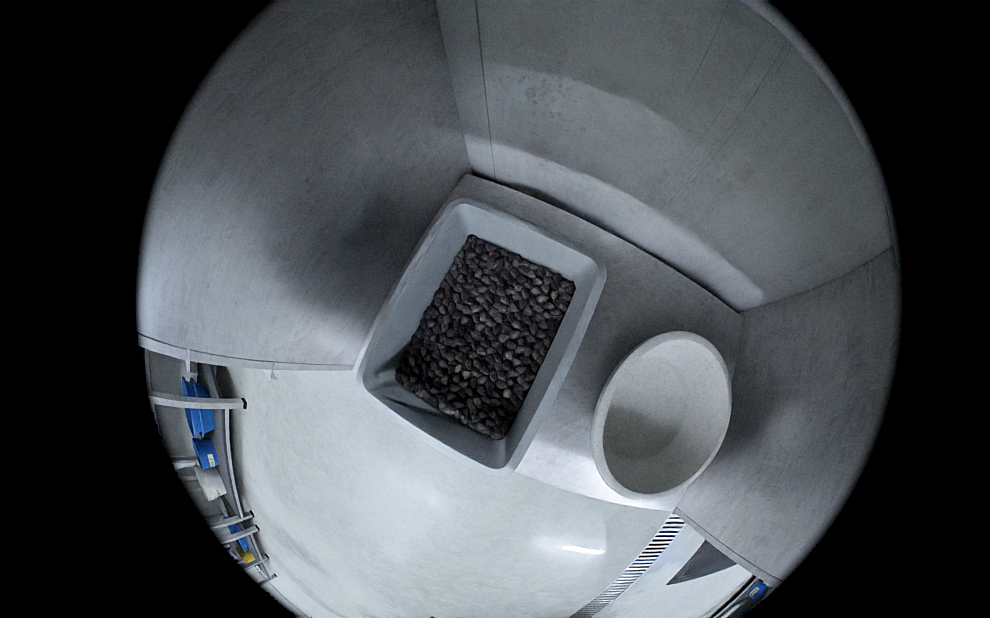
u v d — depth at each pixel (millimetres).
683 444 428
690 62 155
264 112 95
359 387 364
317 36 78
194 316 82
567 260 462
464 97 408
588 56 233
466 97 407
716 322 543
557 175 546
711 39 98
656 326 542
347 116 222
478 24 220
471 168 669
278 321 254
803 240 231
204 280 97
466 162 615
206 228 83
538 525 564
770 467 214
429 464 617
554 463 469
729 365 513
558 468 465
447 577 474
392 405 371
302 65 97
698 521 303
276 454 557
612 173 454
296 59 81
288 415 619
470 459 340
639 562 482
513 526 563
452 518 566
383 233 450
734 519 208
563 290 507
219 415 383
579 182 533
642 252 588
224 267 129
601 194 533
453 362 473
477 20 212
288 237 231
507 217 440
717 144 248
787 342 331
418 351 481
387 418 649
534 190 646
